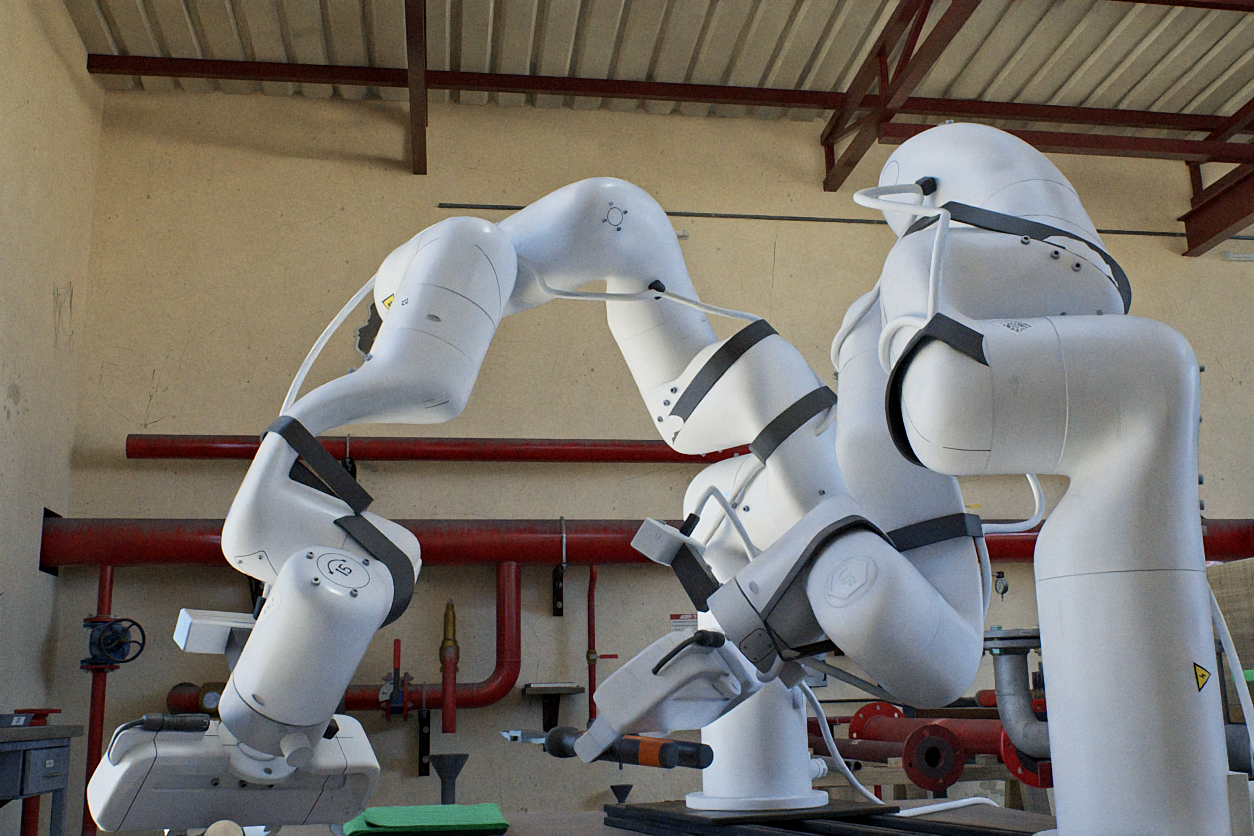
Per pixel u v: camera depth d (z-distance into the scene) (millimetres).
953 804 1293
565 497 6128
